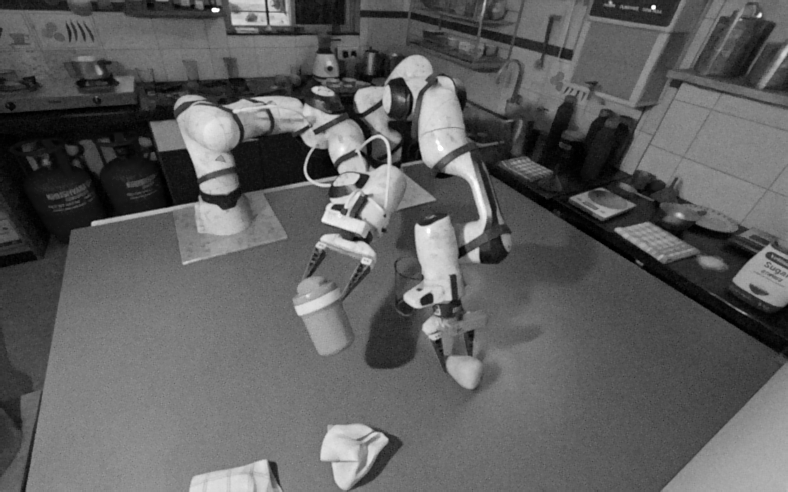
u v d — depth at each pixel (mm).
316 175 2745
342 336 657
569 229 1317
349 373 790
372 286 1011
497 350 866
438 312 772
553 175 1541
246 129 999
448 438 694
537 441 701
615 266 1160
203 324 868
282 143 2479
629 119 1572
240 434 674
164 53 2359
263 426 688
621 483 652
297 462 643
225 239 1117
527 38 2065
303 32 2692
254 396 734
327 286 658
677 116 1527
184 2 2174
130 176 2227
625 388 808
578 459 680
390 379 785
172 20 2286
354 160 999
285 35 2632
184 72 2467
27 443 1289
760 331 1009
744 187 1392
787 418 368
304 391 750
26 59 2076
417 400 751
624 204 1442
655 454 697
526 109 2183
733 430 590
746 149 1362
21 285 2015
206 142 909
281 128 1097
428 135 820
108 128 2446
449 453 672
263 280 1000
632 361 868
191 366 777
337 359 816
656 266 1210
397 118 918
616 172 1757
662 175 1627
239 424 688
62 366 757
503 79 2282
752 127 1333
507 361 843
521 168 1704
